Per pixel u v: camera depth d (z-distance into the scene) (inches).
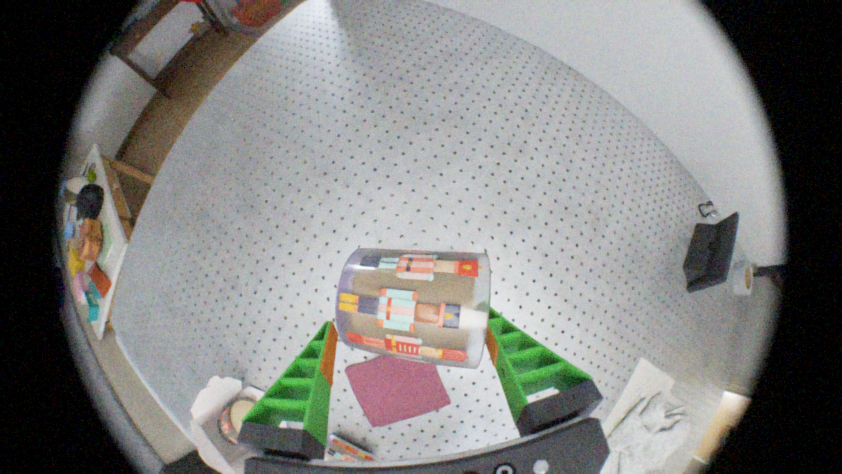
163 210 16.74
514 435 14.61
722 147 12.37
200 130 17.97
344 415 15.01
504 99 18.43
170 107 56.98
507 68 19.02
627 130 18.52
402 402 14.49
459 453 3.19
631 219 17.15
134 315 15.03
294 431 3.29
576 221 17.02
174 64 50.69
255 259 16.29
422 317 5.75
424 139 17.72
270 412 3.99
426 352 5.92
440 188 17.18
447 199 17.08
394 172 17.31
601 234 16.91
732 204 15.11
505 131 17.96
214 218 16.69
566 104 18.61
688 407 14.16
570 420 3.29
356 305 6.04
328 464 3.03
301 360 4.95
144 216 16.62
